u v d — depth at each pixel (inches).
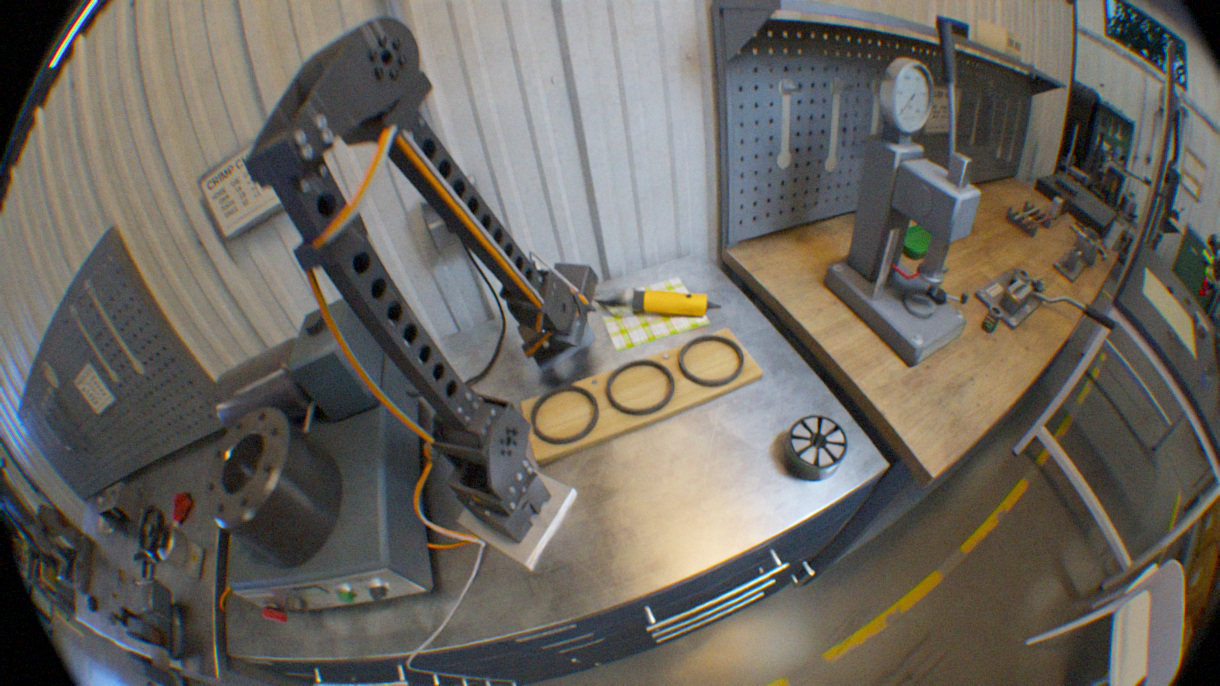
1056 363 58.88
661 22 23.92
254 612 15.56
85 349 13.07
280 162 6.97
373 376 21.73
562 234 32.75
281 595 14.00
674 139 30.58
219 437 27.40
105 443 18.28
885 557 44.76
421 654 15.93
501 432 17.18
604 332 31.31
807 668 36.62
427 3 18.08
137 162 12.13
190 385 23.13
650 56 25.72
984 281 30.25
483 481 19.47
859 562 45.31
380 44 7.83
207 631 13.01
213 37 11.17
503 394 28.11
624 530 20.41
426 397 15.10
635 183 32.13
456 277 31.89
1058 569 31.70
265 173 7.41
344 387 19.67
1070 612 25.14
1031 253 32.68
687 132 30.78
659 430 24.67
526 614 17.40
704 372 26.50
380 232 26.72
